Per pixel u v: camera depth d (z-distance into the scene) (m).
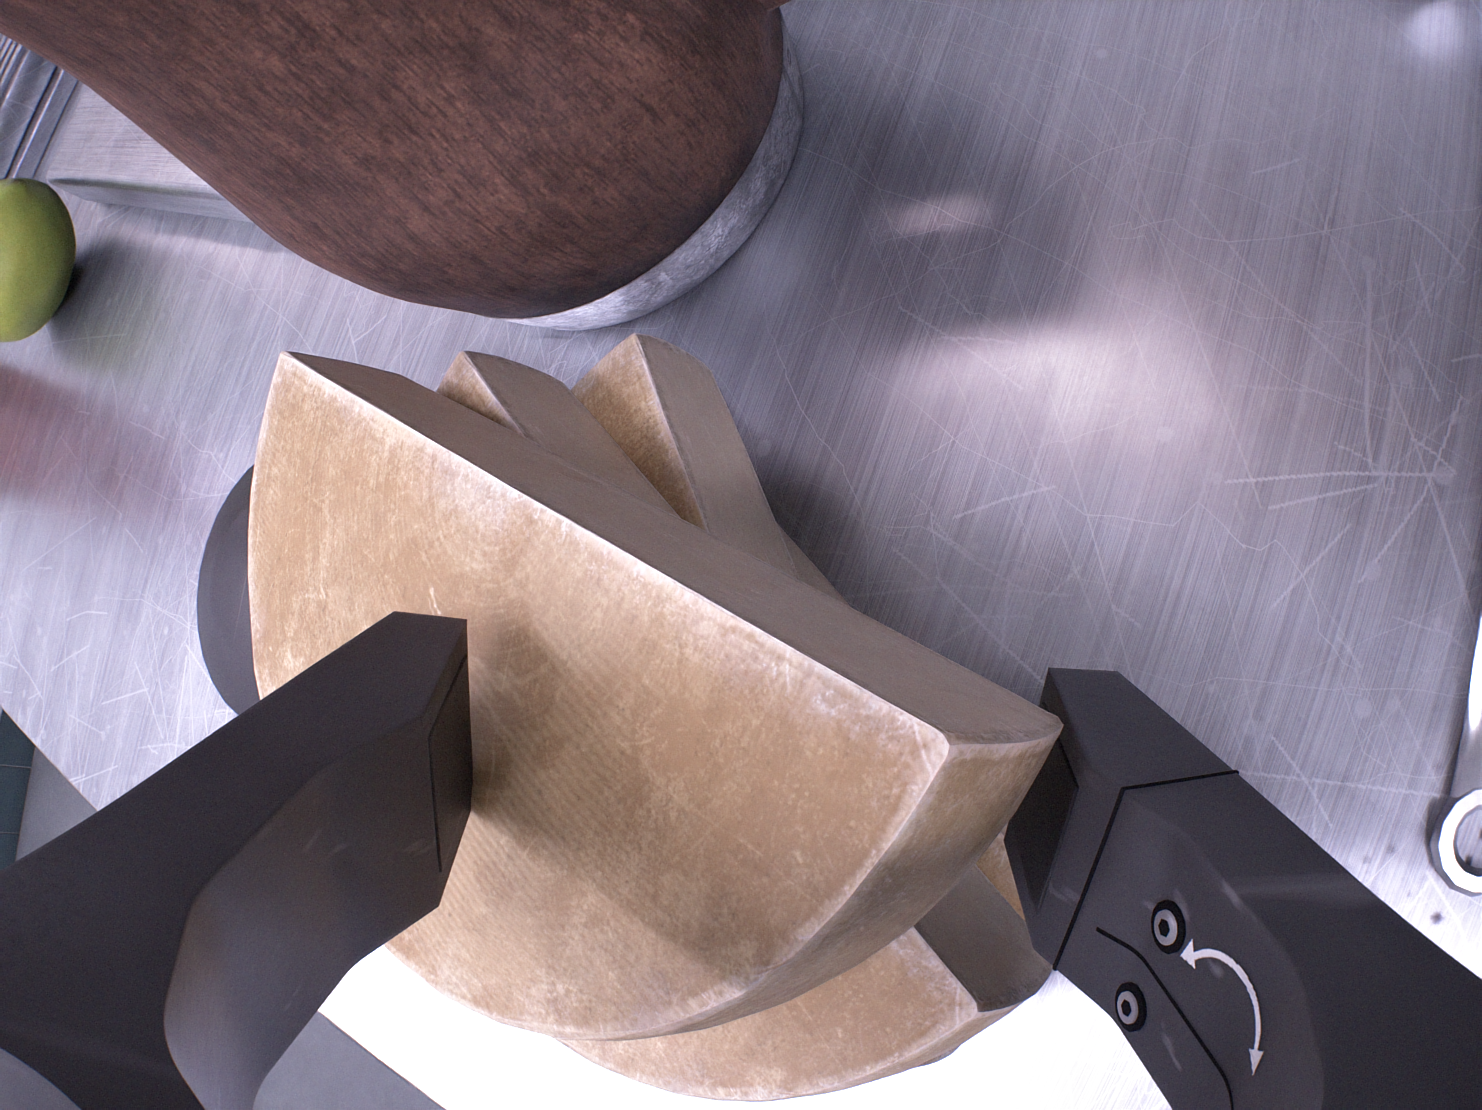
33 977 0.065
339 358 0.317
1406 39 0.201
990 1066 0.206
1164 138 0.223
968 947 0.132
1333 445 0.199
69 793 1.769
